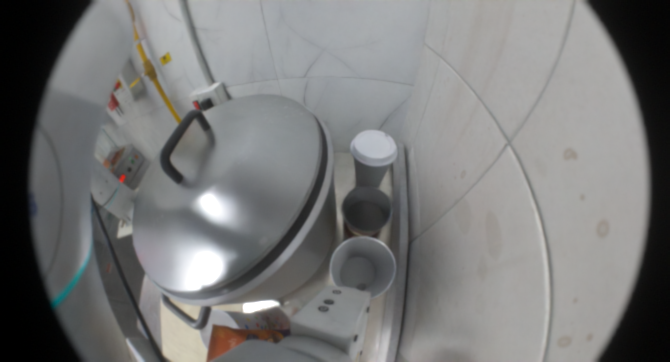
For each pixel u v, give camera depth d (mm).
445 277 150
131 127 557
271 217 144
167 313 229
